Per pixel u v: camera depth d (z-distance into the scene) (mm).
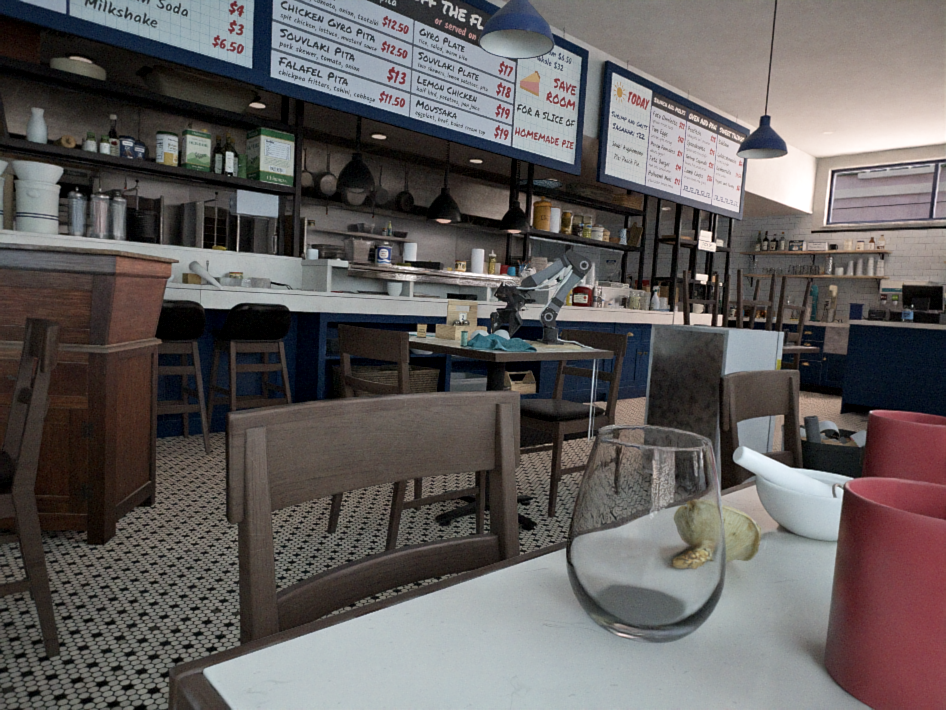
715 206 6917
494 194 7936
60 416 2207
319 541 2415
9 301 2153
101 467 2236
